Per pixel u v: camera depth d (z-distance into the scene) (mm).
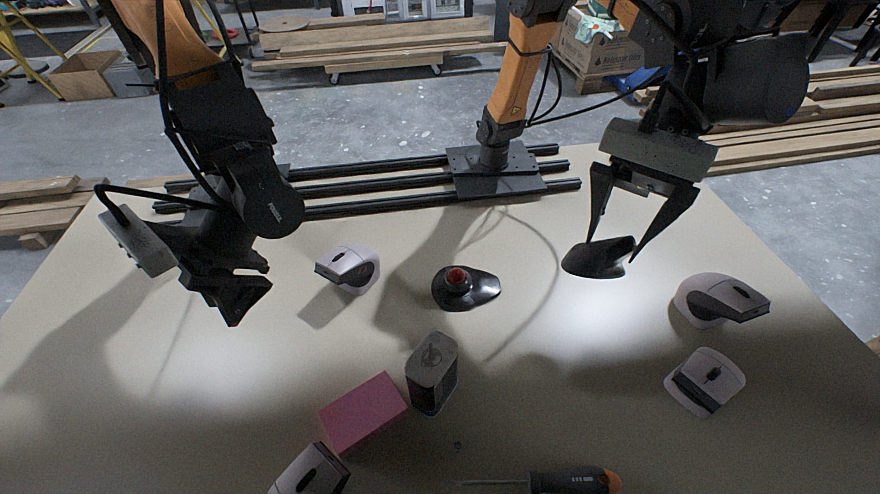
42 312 665
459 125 2533
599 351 592
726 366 487
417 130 2502
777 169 2131
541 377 565
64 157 2379
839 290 1569
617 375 565
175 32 386
